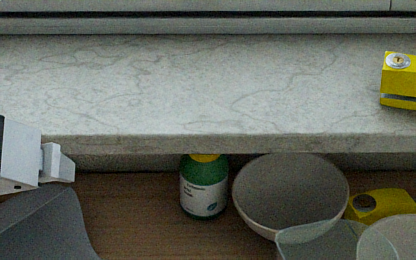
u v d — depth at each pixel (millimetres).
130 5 1251
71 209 1233
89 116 1162
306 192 1262
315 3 1255
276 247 1229
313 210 1250
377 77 1216
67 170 948
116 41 1256
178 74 1215
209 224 1253
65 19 1249
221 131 1148
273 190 1264
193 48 1249
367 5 1259
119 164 1311
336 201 1228
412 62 1156
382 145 1160
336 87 1203
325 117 1166
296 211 1257
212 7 1255
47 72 1214
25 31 1259
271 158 1257
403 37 1270
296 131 1150
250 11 1261
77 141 1145
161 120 1159
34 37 1260
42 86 1197
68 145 1149
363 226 1211
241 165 1317
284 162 1263
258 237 1239
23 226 1244
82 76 1210
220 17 1273
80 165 1310
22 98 1182
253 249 1226
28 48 1245
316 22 1260
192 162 1209
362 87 1203
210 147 1156
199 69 1222
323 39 1265
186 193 1233
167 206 1272
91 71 1217
